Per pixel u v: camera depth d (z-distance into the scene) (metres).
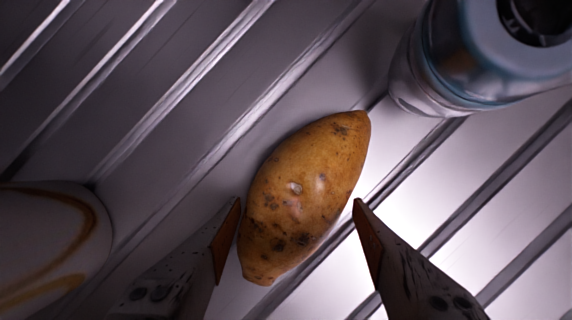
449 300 0.072
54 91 0.173
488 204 0.163
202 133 0.170
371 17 0.165
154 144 0.171
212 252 0.101
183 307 0.077
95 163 0.173
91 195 0.168
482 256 0.164
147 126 0.181
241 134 0.181
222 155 0.181
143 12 0.170
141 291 0.075
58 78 0.173
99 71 0.175
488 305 0.164
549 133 0.166
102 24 0.172
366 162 0.166
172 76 0.170
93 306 0.173
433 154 0.164
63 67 0.173
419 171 0.165
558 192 0.161
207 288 0.097
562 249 0.162
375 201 0.173
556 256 0.162
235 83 0.168
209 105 0.169
